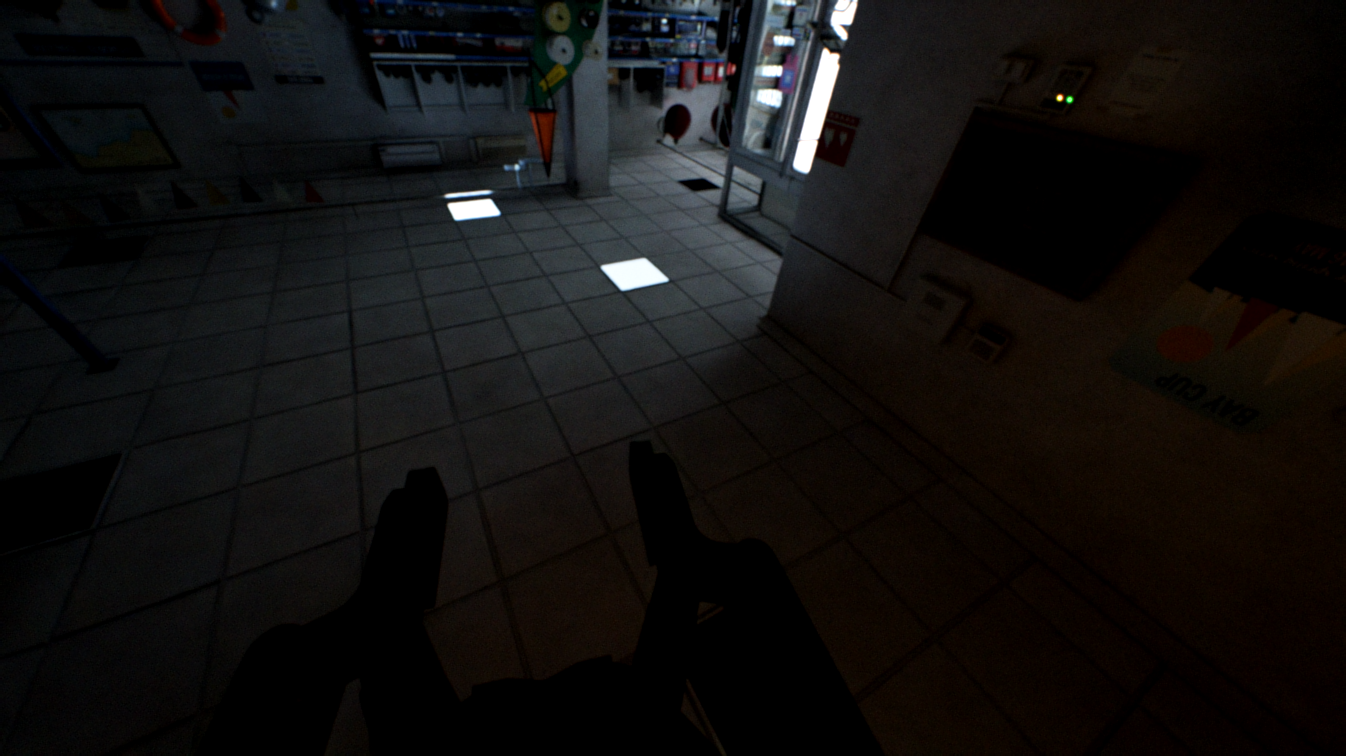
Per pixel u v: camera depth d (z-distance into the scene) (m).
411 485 0.131
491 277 4.294
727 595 0.124
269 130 5.552
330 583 2.050
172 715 1.658
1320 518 1.574
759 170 5.042
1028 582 2.270
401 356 3.314
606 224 5.467
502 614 1.996
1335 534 1.555
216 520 2.247
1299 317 1.494
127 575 2.021
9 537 2.112
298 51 5.249
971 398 2.540
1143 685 1.948
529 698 0.094
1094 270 1.873
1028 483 2.397
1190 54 1.544
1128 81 1.685
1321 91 1.350
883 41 2.424
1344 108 1.326
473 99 6.342
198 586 2.005
